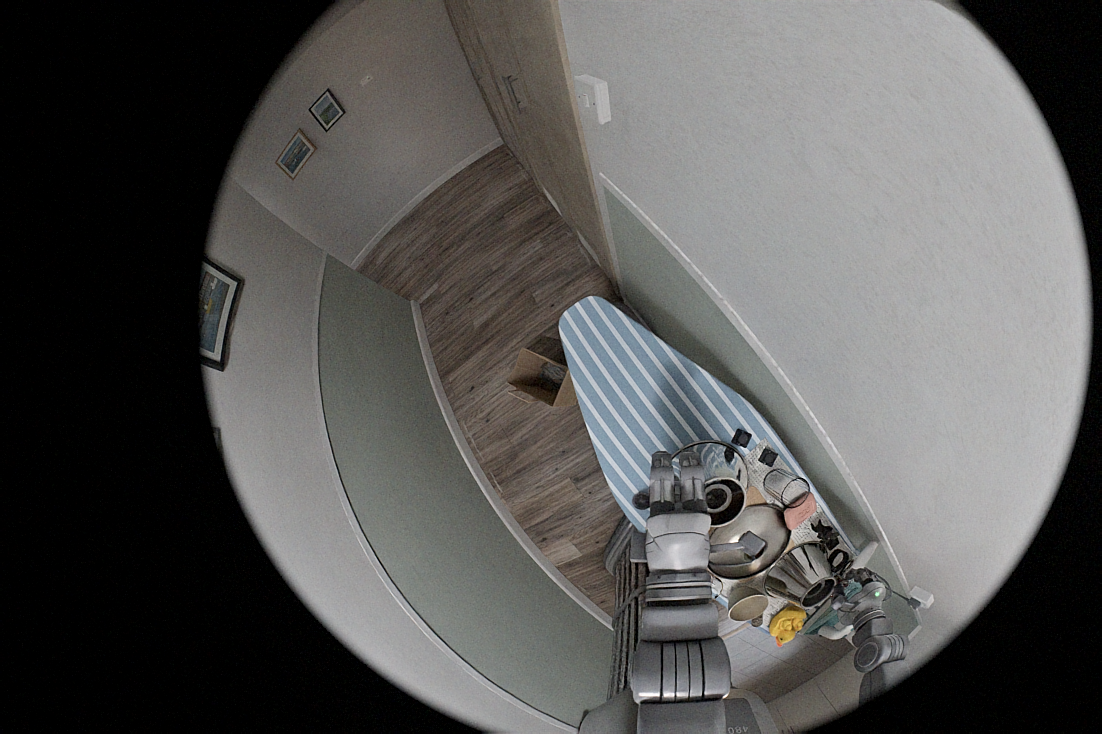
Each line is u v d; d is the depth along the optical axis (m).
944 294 0.107
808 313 0.287
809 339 0.311
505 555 0.788
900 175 0.099
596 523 1.095
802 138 0.154
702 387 0.512
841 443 0.347
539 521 1.082
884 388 0.212
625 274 1.063
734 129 0.206
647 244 0.637
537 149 1.032
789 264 0.271
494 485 1.140
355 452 0.450
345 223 1.269
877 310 0.184
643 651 0.071
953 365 0.112
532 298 1.513
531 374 1.216
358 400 0.603
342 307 0.691
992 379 0.069
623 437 0.481
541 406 1.309
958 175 0.056
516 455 1.212
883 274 0.160
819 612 0.265
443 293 1.538
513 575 0.706
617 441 0.478
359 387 0.642
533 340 1.429
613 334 0.548
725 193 0.290
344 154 0.819
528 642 0.371
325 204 0.928
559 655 0.378
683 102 0.228
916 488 0.179
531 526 1.067
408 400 0.950
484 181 1.912
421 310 1.497
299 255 0.402
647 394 0.509
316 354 0.437
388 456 0.612
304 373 0.344
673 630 0.090
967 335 0.092
